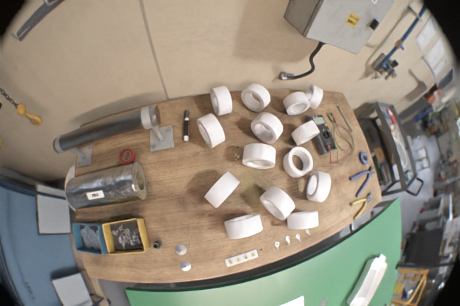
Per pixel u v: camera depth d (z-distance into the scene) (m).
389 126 0.791
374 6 0.121
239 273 1.149
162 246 0.448
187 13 0.296
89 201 0.373
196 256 0.450
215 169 0.544
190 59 0.466
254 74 0.598
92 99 0.470
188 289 0.463
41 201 0.652
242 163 0.558
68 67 0.282
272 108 0.645
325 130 0.591
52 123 0.453
